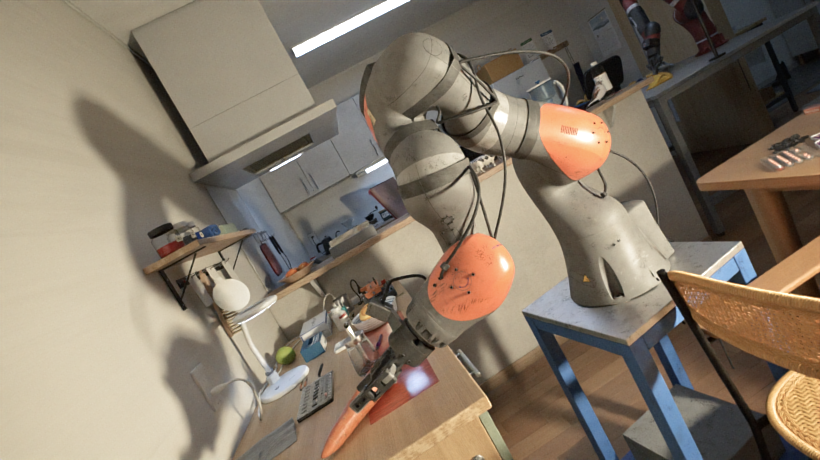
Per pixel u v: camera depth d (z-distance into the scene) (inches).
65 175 40.02
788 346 24.50
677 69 116.40
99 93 57.82
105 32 74.22
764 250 81.68
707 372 61.70
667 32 144.92
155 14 78.13
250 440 42.96
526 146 35.16
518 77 153.79
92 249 37.90
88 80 56.66
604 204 38.38
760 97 133.56
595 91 85.85
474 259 26.64
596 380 72.50
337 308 63.50
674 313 34.03
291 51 123.99
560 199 39.78
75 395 27.86
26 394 24.66
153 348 38.66
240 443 43.61
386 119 31.84
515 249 86.20
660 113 92.45
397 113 31.66
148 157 62.34
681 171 149.57
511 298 86.37
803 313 22.02
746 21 197.70
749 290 24.28
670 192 91.51
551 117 35.02
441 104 31.36
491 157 81.67
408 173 29.02
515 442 68.91
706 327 30.99
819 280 66.94
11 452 22.16
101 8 69.72
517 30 179.94
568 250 40.15
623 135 89.33
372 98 31.85
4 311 26.19
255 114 82.52
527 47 180.81
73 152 43.52
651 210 90.90
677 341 70.96
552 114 35.14
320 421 38.49
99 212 42.16
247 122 82.32
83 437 26.74
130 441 30.21
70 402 27.21
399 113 31.67
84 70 57.16
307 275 76.02
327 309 80.48
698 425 42.93
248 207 109.51
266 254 86.26
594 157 35.92
